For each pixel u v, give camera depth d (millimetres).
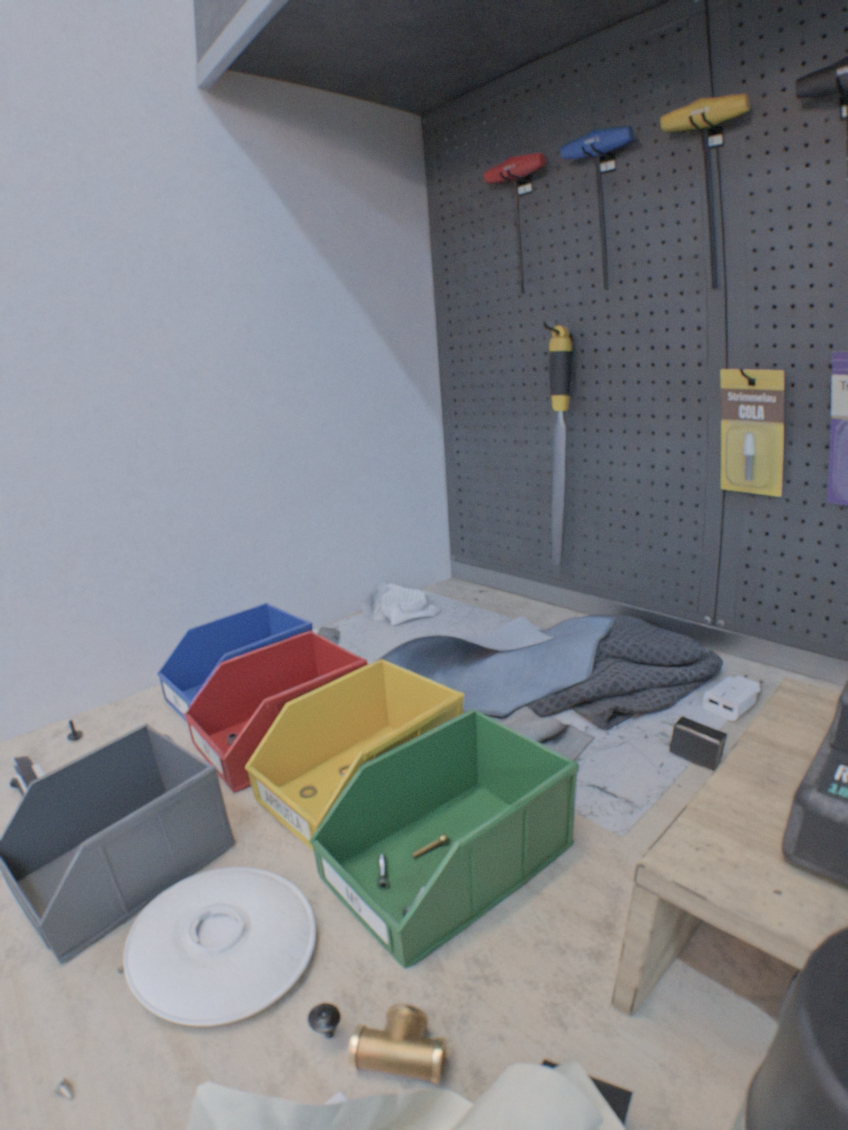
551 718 542
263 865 419
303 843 441
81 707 654
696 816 274
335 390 815
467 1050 272
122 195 572
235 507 749
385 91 716
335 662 624
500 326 812
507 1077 196
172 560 704
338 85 686
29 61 469
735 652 665
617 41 551
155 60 550
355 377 833
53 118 500
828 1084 85
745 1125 115
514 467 861
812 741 315
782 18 426
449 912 340
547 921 352
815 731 324
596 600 811
